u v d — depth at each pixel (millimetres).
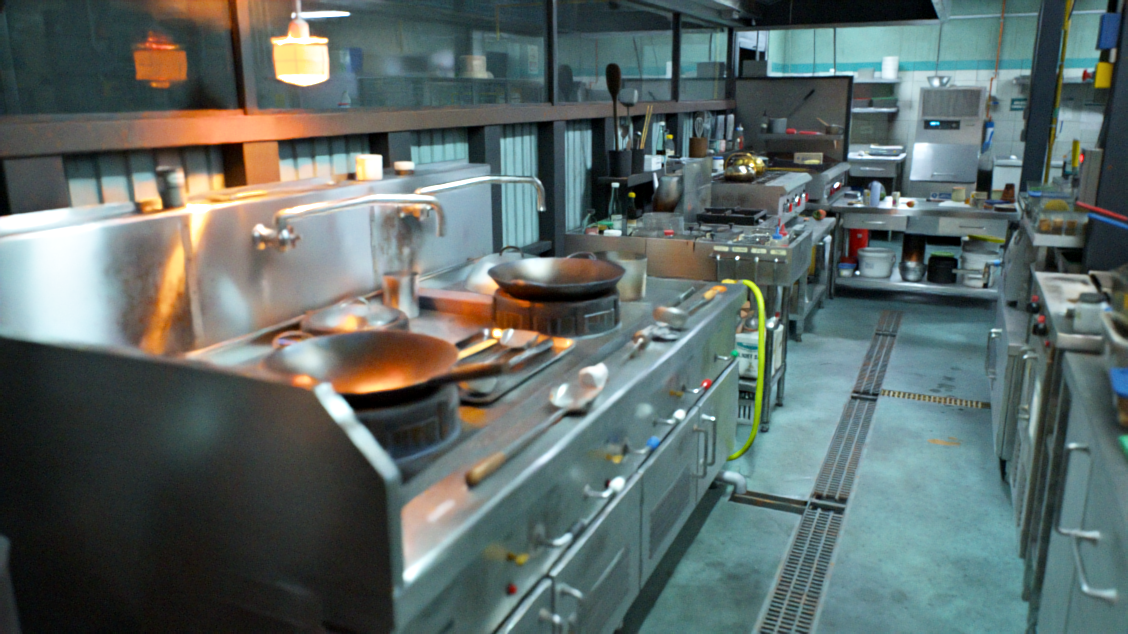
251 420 1245
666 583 2668
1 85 4204
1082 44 8268
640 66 10081
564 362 2368
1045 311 2468
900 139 9134
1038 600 2348
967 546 2874
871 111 8939
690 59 9826
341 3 6392
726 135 7257
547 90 4335
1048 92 6121
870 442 3737
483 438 1892
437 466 1726
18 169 1881
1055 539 2134
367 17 6681
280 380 1206
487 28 8343
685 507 2680
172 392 1302
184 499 1350
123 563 1456
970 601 2563
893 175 8596
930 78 8494
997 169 8179
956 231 5846
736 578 2693
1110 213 2643
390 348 2029
